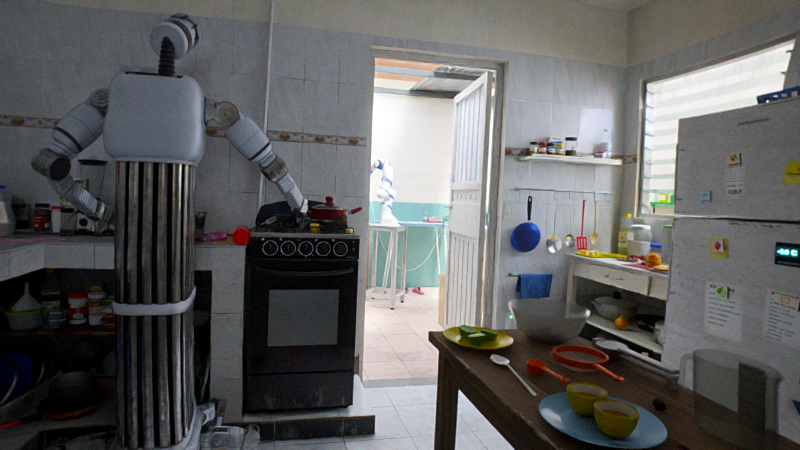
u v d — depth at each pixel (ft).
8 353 7.631
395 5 8.780
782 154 4.801
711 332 5.452
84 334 7.041
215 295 6.661
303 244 7.030
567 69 9.632
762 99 5.792
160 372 4.745
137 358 4.708
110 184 7.859
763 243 4.920
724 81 11.963
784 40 7.043
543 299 9.772
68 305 7.630
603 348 3.267
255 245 6.878
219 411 6.371
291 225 7.407
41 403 6.608
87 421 6.485
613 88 9.899
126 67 7.816
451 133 19.240
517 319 9.571
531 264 9.670
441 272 19.450
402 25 8.828
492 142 9.710
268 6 8.280
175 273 4.792
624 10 9.830
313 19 8.464
